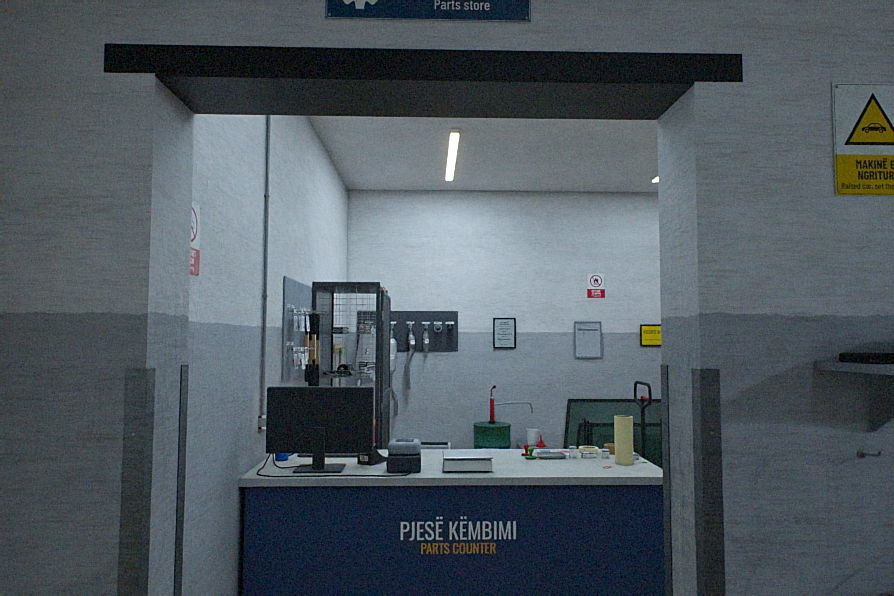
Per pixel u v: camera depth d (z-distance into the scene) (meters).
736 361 1.512
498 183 6.711
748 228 1.534
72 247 1.482
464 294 6.971
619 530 3.080
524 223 7.043
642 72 1.547
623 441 3.357
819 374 1.516
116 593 1.435
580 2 1.557
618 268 7.042
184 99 1.657
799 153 1.550
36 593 1.430
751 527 1.488
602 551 3.071
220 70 1.515
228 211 2.851
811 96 1.560
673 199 1.678
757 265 1.528
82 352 1.467
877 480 1.504
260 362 3.402
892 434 1.512
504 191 7.059
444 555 3.047
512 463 3.389
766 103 1.555
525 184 6.752
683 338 1.608
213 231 2.654
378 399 4.842
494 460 3.470
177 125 1.645
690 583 1.561
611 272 7.037
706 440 1.494
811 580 1.484
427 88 1.578
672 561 1.676
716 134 1.546
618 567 3.068
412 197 7.023
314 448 3.174
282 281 3.902
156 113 1.519
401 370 6.897
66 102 1.503
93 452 1.453
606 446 3.677
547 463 3.392
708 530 1.481
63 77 1.507
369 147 5.447
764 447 1.501
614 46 1.553
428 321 6.926
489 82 1.540
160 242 1.544
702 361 1.509
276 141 3.736
